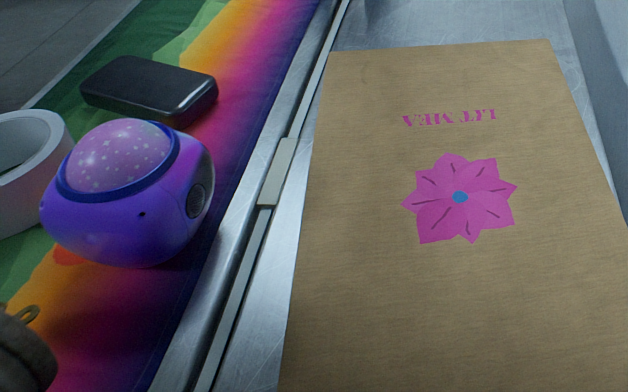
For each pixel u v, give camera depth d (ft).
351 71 1.882
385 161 1.525
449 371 1.027
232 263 1.204
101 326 1.026
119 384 0.939
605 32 2.651
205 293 1.120
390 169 1.500
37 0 6.826
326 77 1.840
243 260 1.230
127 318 1.047
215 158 1.471
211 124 1.589
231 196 1.362
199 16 2.117
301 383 0.975
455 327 1.113
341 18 2.232
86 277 1.112
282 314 1.101
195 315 1.073
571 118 1.745
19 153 1.358
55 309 1.046
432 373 1.020
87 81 1.571
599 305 1.180
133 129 1.092
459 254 1.277
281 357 1.016
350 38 2.066
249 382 0.969
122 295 1.088
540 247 1.313
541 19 2.279
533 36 2.163
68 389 0.926
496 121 1.711
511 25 2.224
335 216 1.343
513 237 1.334
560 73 1.953
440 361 1.044
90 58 1.816
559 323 1.136
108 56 1.836
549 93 1.851
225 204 1.337
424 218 1.363
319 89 1.789
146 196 1.040
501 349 1.076
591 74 2.950
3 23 6.287
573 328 1.127
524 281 1.225
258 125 1.607
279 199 1.378
